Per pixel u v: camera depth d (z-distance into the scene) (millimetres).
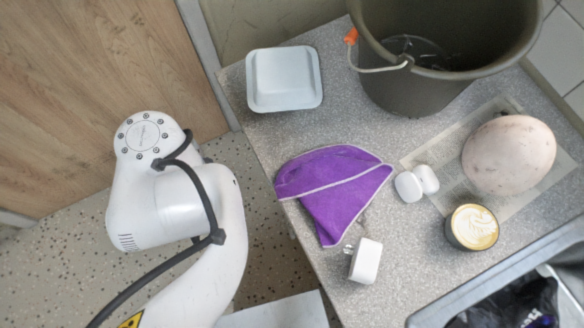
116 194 389
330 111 818
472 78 573
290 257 1596
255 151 787
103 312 274
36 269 1590
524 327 794
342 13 1426
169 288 307
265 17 1246
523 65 858
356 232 725
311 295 852
